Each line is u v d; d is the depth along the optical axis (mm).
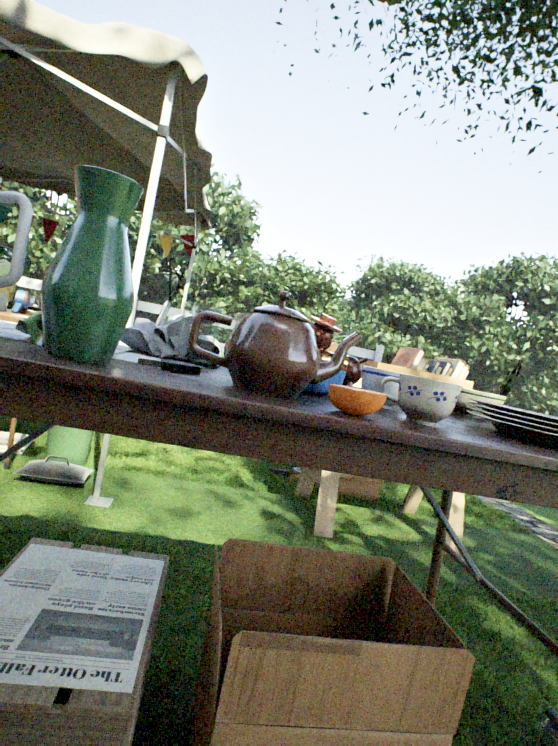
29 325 630
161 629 1217
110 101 1834
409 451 548
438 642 830
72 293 507
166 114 1861
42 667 648
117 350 821
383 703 723
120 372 512
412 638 916
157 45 1775
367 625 1037
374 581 1037
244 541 983
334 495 2146
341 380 757
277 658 683
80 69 2595
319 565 1013
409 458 549
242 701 684
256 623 992
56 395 489
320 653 693
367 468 543
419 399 607
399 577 1004
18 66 2981
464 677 742
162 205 4165
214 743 684
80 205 528
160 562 1001
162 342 829
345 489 2795
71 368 466
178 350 850
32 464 2048
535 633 766
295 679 692
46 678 631
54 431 2317
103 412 497
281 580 998
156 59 1791
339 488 2791
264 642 675
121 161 3663
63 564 915
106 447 1961
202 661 936
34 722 591
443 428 624
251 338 580
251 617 988
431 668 729
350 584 1027
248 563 985
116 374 487
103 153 3584
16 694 597
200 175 3243
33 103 3200
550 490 578
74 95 2877
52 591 822
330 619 1020
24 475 1999
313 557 1010
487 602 1756
